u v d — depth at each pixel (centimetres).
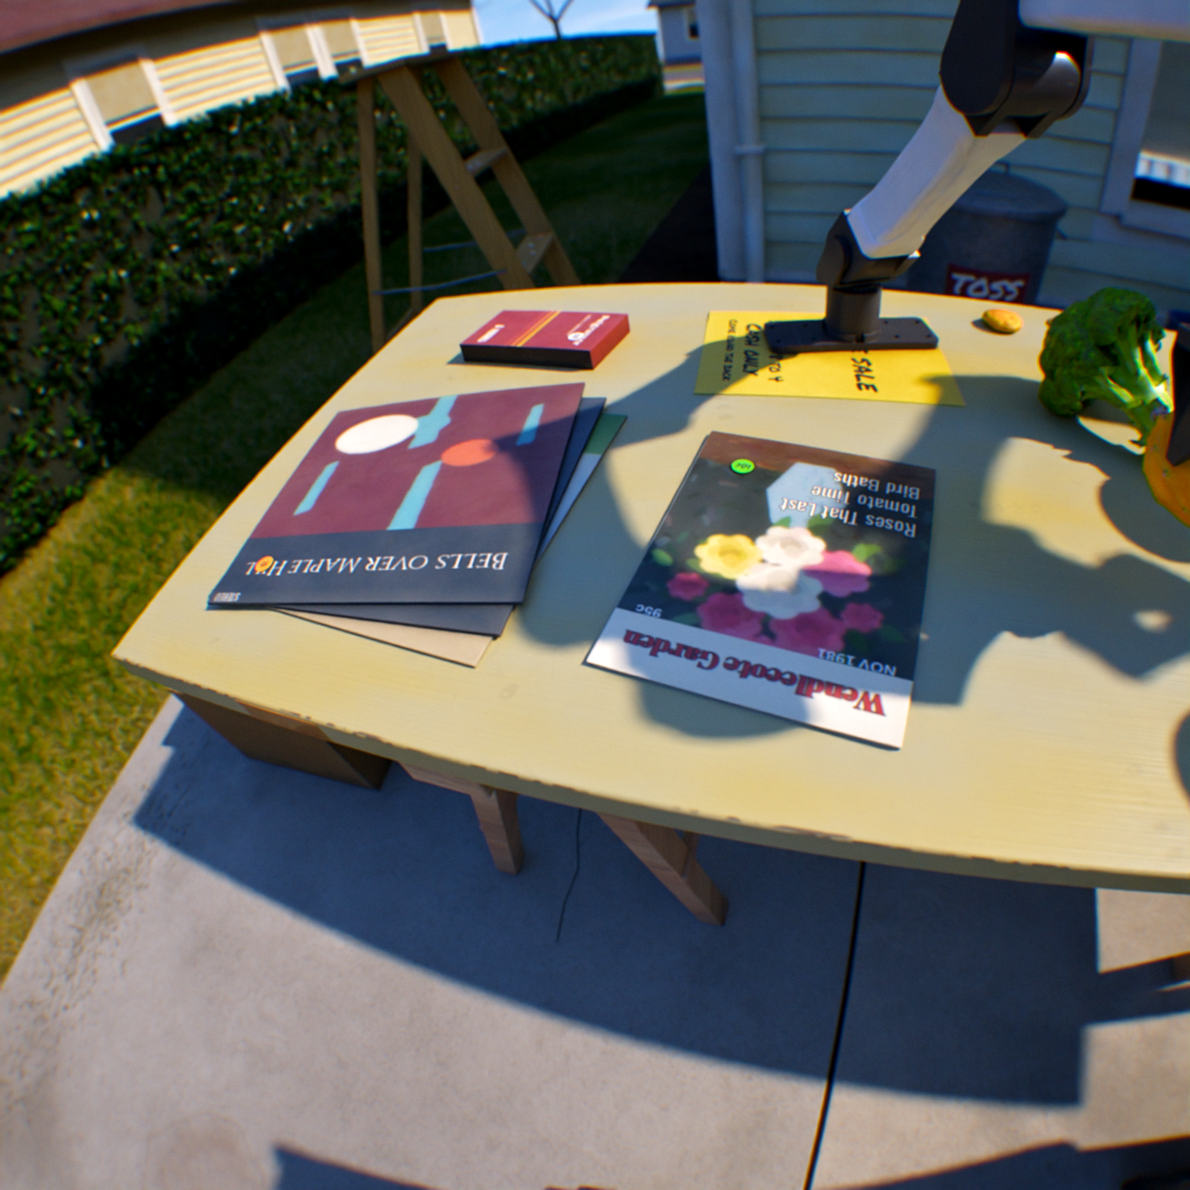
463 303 90.5
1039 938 80.2
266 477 65.9
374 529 53.1
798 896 95.0
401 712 41.0
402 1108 81.0
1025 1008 73.8
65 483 240.6
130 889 113.2
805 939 90.1
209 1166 74.4
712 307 74.4
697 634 40.6
